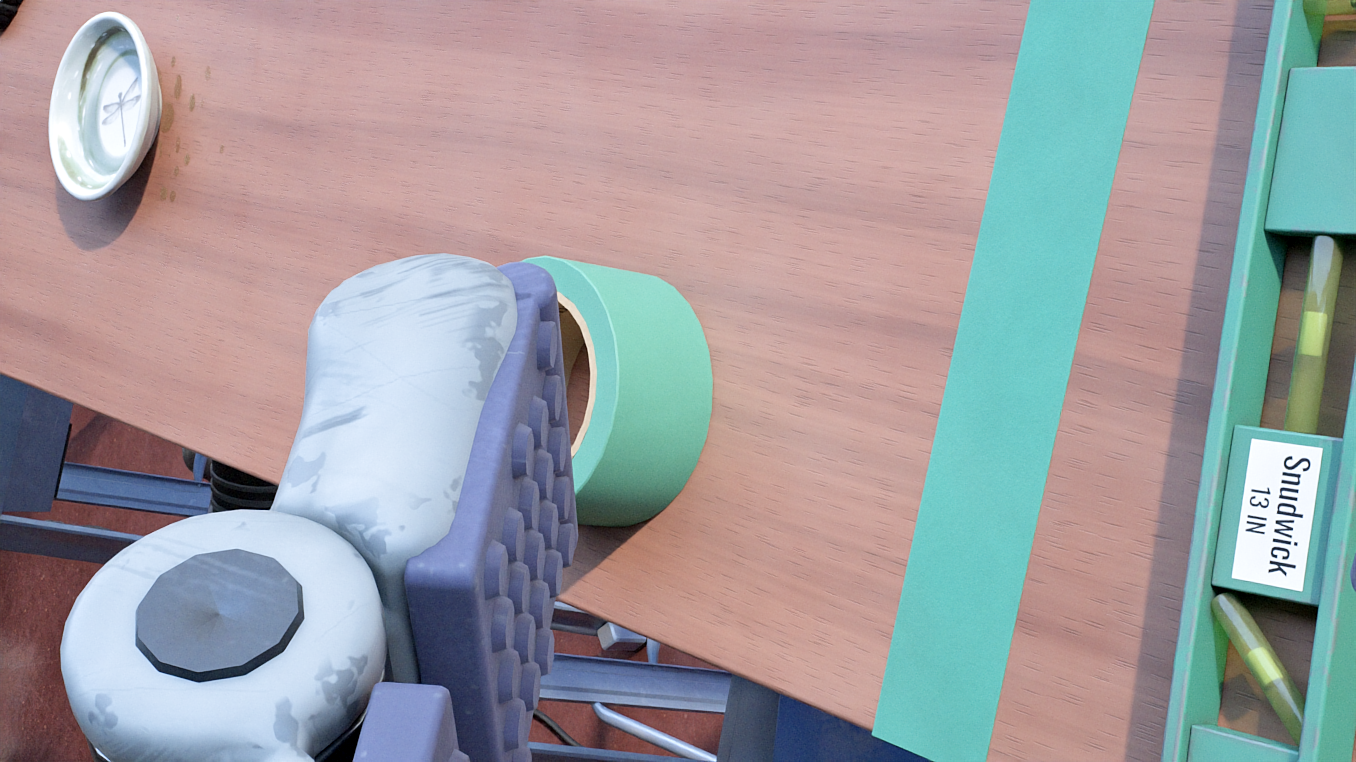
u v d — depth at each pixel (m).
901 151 0.762
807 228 0.791
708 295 0.825
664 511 0.831
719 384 0.816
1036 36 0.724
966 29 0.746
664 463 0.809
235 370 1.058
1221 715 0.651
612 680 1.974
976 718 0.715
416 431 0.113
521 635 0.120
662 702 2.013
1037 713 0.698
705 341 0.822
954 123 0.746
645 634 0.833
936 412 0.739
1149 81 0.690
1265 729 0.640
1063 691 0.692
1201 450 0.664
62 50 1.212
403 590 0.109
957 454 0.730
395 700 0.102
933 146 0.751
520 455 0.116
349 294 0.122
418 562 0.108
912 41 0.763
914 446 0.745
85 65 1.161
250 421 1.044
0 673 3.438
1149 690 0.669
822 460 0.775
